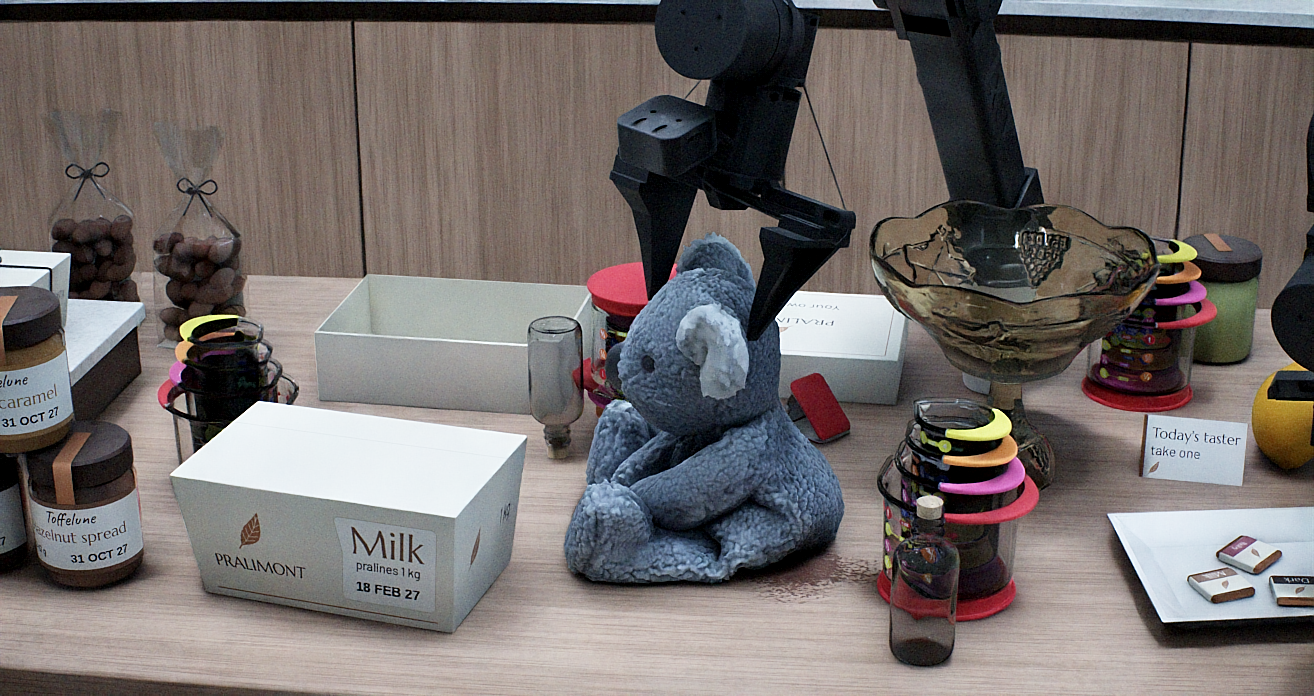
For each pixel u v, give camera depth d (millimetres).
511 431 1512
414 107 2809
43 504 1253
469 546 1224
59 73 2840
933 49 1476
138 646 1211
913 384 1595
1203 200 2748
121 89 2840
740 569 1309
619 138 1192
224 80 2821
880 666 1195
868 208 2800
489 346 1524
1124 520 1336
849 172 2784
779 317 1628
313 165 2855
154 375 1613
